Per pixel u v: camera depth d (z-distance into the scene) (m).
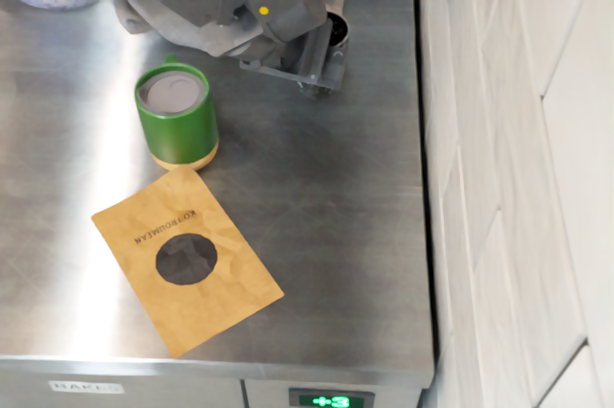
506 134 0.497
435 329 0.776
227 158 0.870
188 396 0.835
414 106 0.914
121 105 0.923
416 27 1.072
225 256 0.788
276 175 0.854
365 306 0.751
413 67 0.954
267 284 0.766
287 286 0.766
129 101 0.927
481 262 0.558
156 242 0.800
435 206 0.805
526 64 0.457
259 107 0.918
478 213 0.579
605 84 0.328
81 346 0.731
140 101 0.775
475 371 0.571
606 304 0.317
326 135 0.889
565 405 0.366
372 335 0.731
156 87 0.802
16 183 0.853
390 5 1.026
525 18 0.473
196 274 0.775
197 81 0.806
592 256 0.334
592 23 0.349
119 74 0.956
